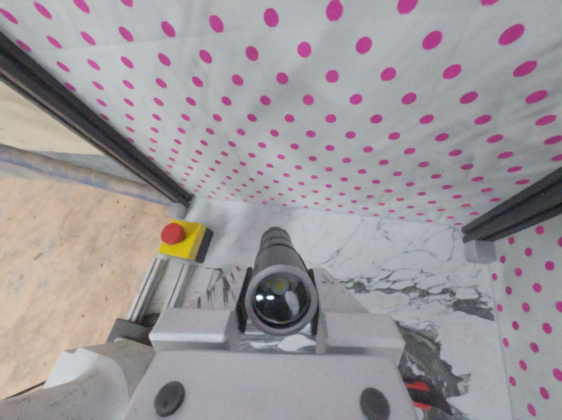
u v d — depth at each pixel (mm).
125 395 261
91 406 239
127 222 1439
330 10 139
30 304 1305
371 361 55
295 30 153
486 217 307
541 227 255
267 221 438
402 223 388
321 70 175
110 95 251
